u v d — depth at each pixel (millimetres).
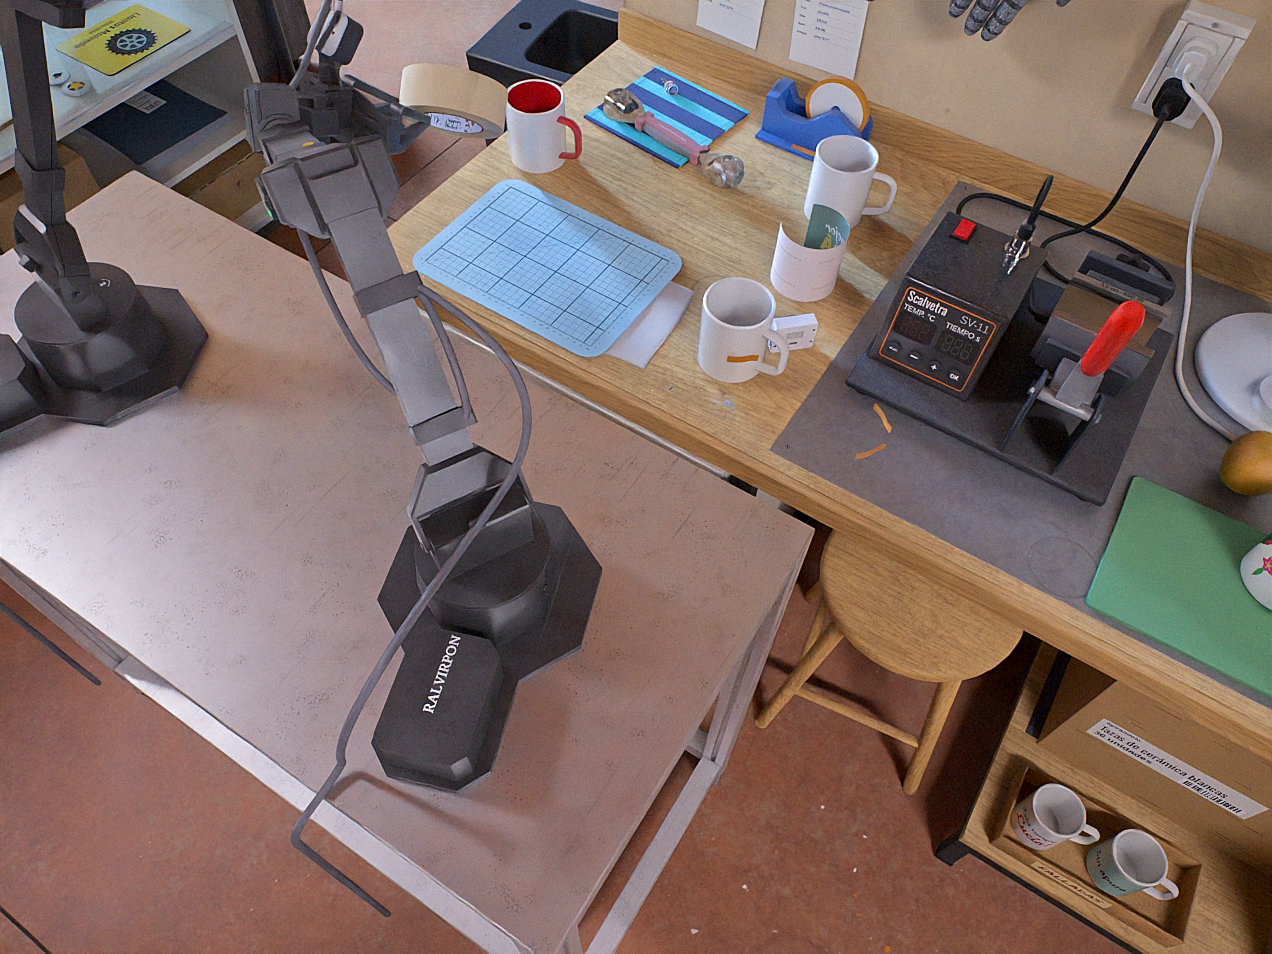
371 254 704
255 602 878
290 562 903
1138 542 962
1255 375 1071
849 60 1297
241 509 936
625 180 1279
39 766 1641
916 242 1224
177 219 1177
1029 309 1090
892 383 1054
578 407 1024
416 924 1516
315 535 921
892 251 1214
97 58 1906
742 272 1183
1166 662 894
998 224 1250
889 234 1233
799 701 1754
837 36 1282
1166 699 897
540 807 779
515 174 1279
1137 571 942
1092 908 1426
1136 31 1075
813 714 1741
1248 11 1001
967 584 944
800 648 1816
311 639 858
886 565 1402
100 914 1510
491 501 746
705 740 1564
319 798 772
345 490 953
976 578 940
